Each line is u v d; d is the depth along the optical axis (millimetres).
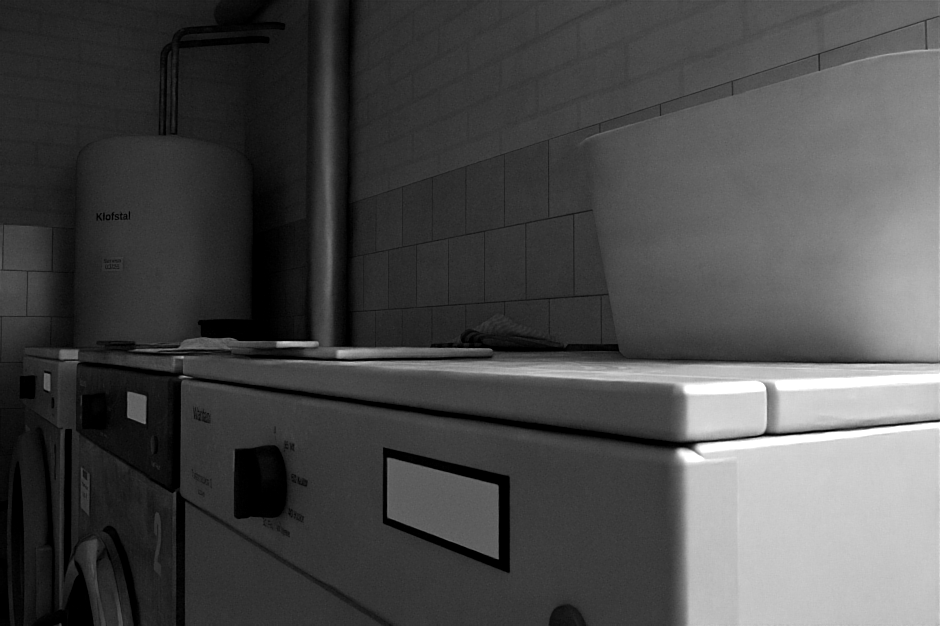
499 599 408
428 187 2101
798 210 630
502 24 1851
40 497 1761
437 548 458
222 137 3307
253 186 2914
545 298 1698
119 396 1218
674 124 718
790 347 648
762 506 337
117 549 1295
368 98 2410
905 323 584
